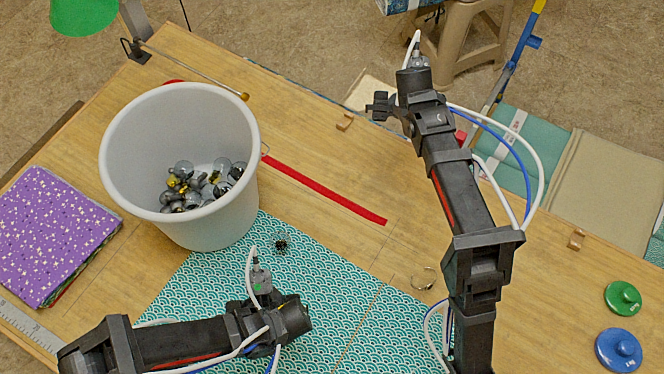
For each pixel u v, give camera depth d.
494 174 1.887
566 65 2.426
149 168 1.153
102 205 1.213
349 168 1.283
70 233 1.170
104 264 1.178
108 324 0.669
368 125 1.338
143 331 0.704
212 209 0.934
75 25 0.952
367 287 1.153
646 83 2.381
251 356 0.860
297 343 1.101
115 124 1.013
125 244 1.198
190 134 1.173
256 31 2.519
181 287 1.154
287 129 1.333
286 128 1.334
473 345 0.848
